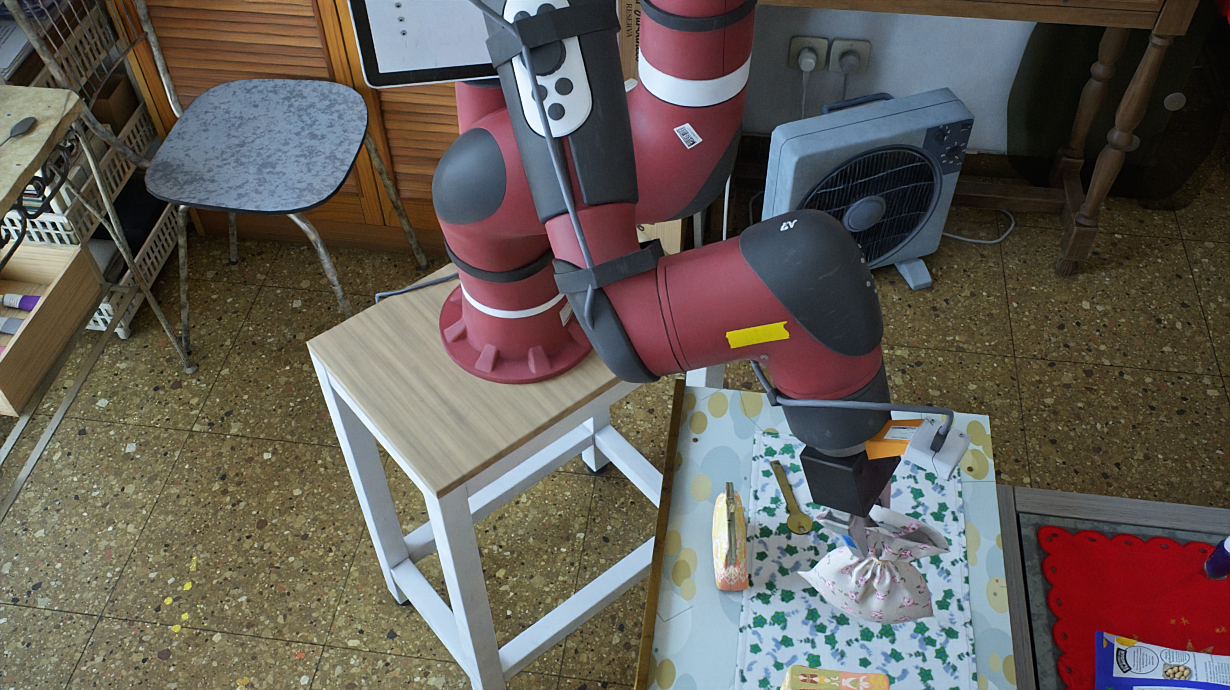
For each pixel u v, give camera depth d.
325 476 2.087
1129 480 2.048
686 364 0.780
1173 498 2.020
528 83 0.774
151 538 2.004
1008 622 1.117
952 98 2.169
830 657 1.094
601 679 1.811
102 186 1.892
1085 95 2.315
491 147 1.092
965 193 2.403
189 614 1.902
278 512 2.036
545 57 0.761
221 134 2.046
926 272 2.379
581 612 1.739
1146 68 2.003
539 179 0.783
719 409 1.303
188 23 2.102
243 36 2.107
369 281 2.427
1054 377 2.213
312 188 1.934
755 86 2.537
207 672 1.831
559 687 1.803
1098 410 2.156
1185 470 2.060
